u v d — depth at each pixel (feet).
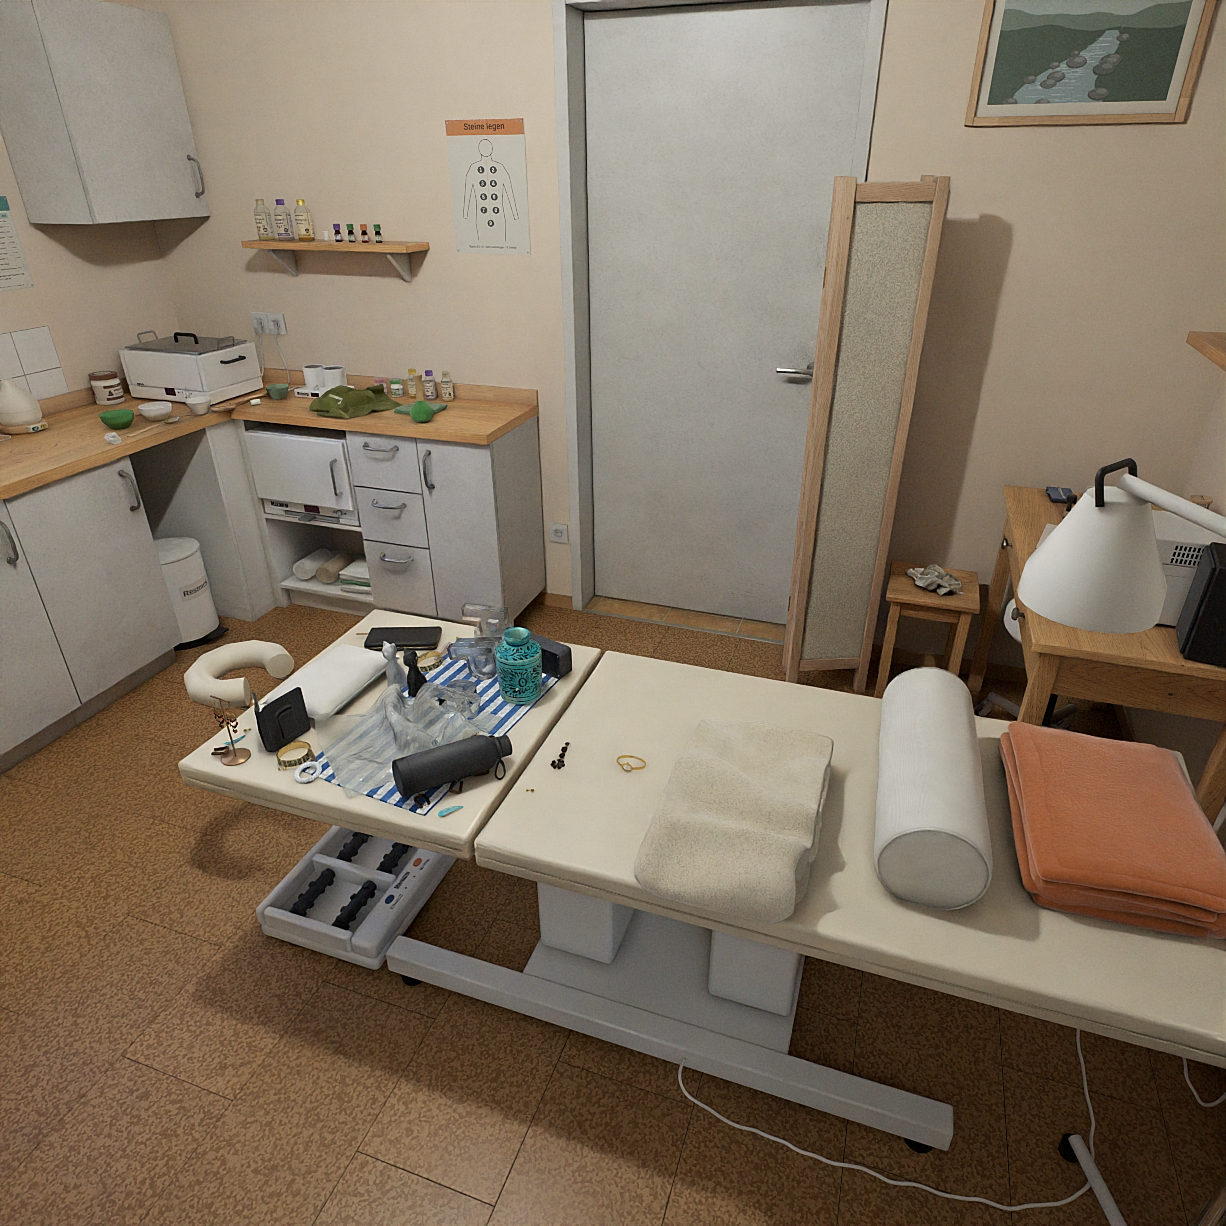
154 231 11.194
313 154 9.981
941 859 4.257
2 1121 5.466
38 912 7.001
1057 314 8.185
